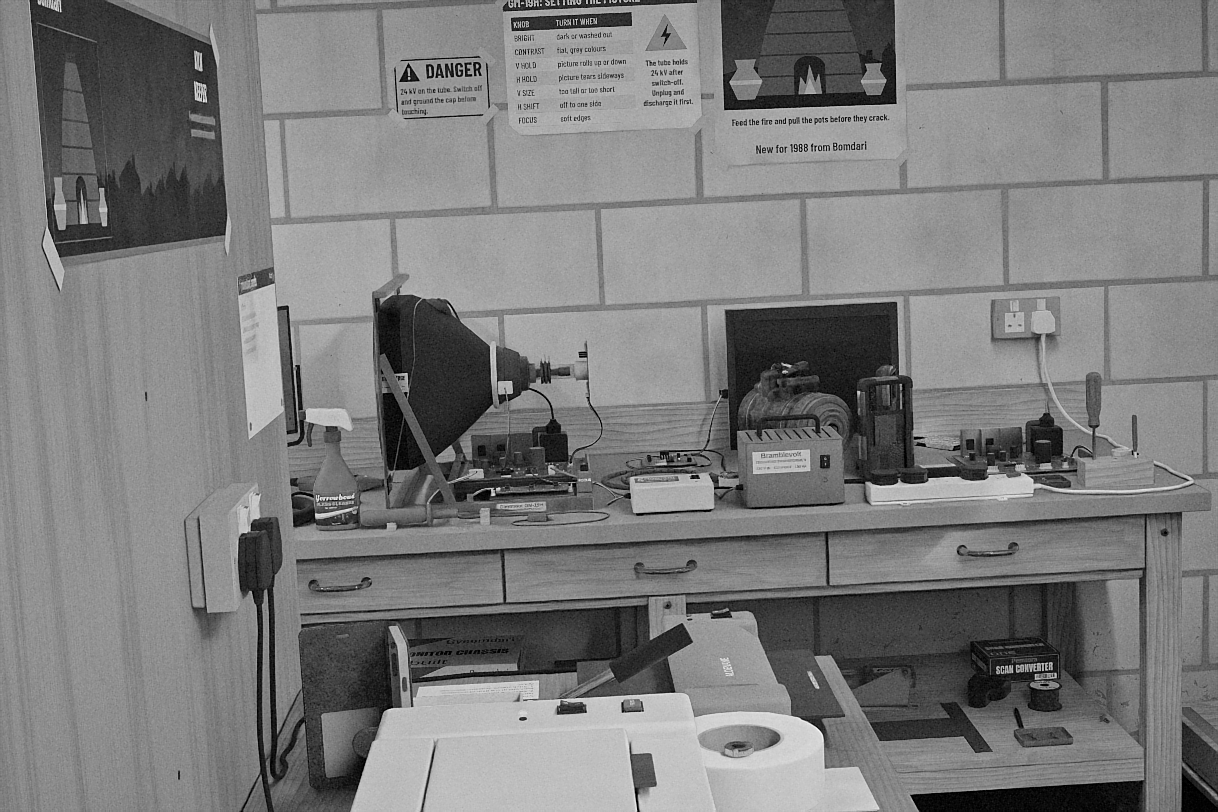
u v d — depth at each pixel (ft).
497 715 4.623
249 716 5.633
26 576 3.411
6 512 3.309
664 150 12.281
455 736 4.488
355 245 12.302
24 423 3.449
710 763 5.066
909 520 10.179
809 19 12.184
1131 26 12.270
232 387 5.638
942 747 10.805
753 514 10.196
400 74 12.142
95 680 3.860
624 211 12.333
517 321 12.413
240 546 4.918
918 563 10.352
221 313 5.517
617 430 12.481
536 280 12.380
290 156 12.199
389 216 12.286
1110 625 12.866
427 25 12.111
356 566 10.240
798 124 12.282
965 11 12.221
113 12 4.311
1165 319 12.564
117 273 4.239
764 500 10.301
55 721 3.548
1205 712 12.535
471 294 12.378
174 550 4.696
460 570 10.264
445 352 10.661
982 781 10.593
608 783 4.078
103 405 4.049
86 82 4.027
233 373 5.667
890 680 11.573
